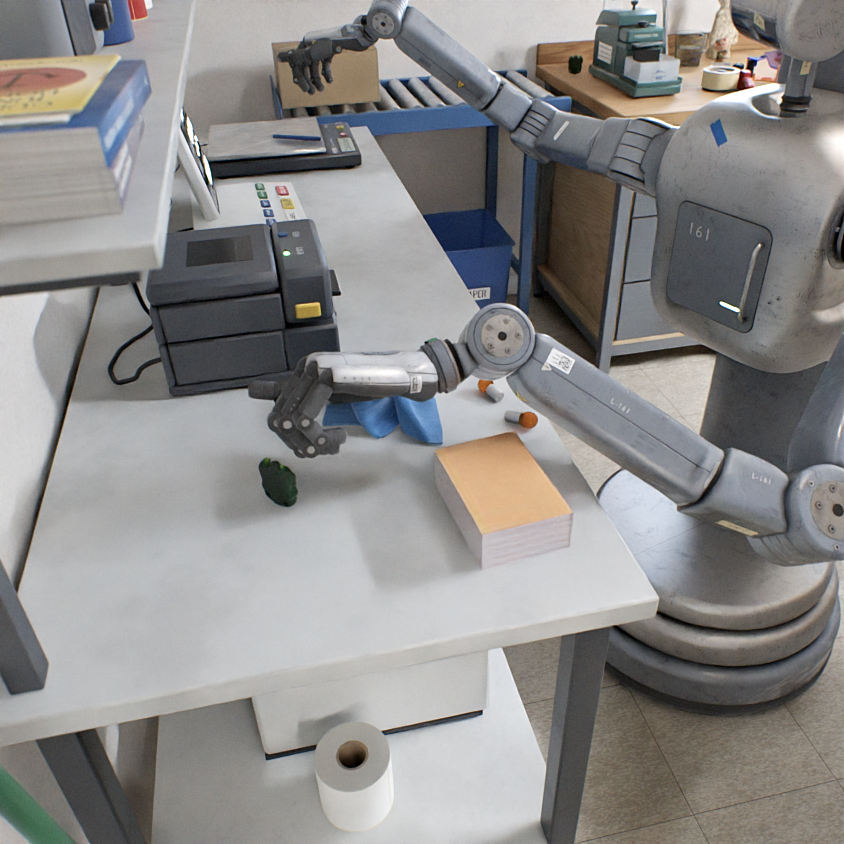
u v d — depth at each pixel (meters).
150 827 1.276
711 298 1.318
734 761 1.580
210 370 1.094
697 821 1.483
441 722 1.253
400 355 0.870
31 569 0.841
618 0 2.770
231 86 2.662
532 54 2.815
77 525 0.897
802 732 1.628
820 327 1.240
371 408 1.009
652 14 2.423
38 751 0.850
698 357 2.870
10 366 0.941
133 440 1.030
